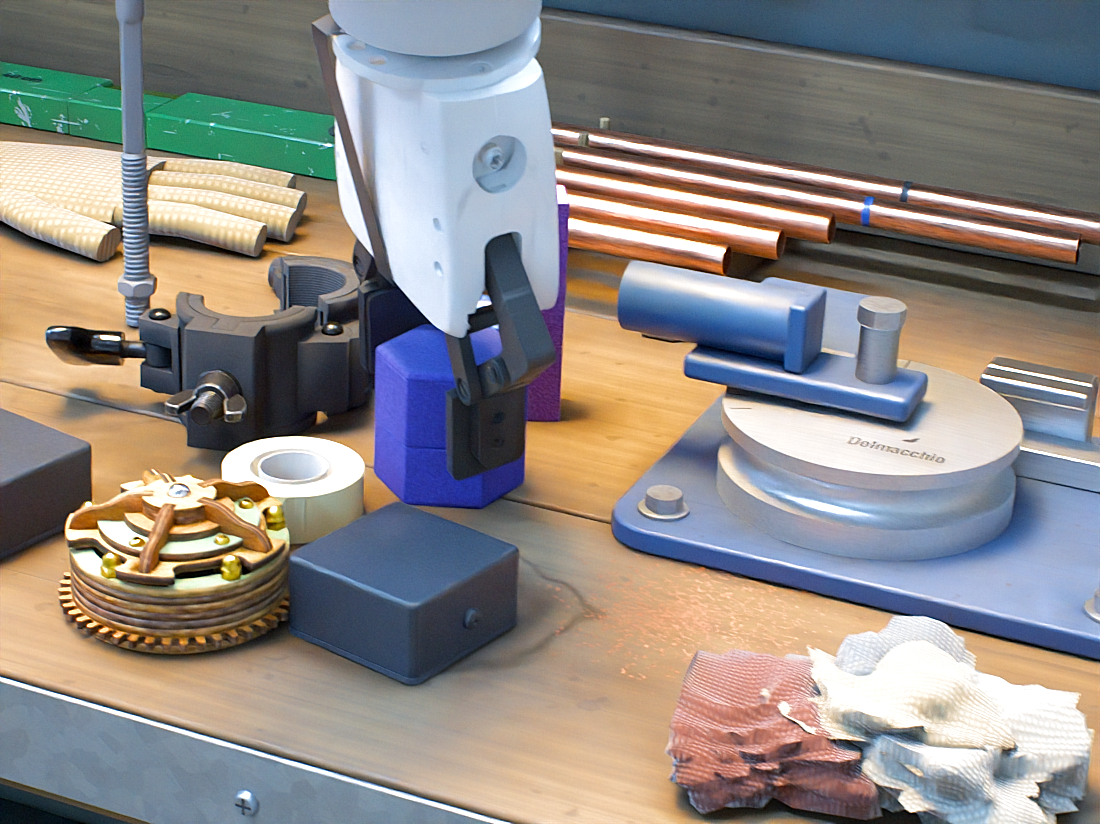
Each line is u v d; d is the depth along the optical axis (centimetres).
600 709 78.2
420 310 86.4
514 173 82.2
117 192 118.8
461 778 73.9
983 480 89.3
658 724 77.5
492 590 81.1
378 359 92.1
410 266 85.3
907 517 87.3
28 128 135.1
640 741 76.4
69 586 83.1
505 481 92.8
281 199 121.0
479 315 86.0
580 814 72.3
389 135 82.7
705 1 126.7
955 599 84.5
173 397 93.3
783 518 88.0
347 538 82.1
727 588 86.7
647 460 96.8
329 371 96.5
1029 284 119.0
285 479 91.5
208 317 95.1
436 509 91.6
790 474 88.3
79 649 80.1
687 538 88.0
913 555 87.3
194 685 78.3
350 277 100.2
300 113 133.1
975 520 87.9
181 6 137.0
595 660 81.2
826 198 116.4
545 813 72.3
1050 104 118.4
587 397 102.7
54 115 134.0
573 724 77.2
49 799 84.6
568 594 85.6
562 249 97.0
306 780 74.5
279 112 133.1
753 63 124.0
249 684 78.6
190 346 94.0
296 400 97.0
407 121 81.3
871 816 72.2
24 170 120.5
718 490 92.0
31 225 115.8
